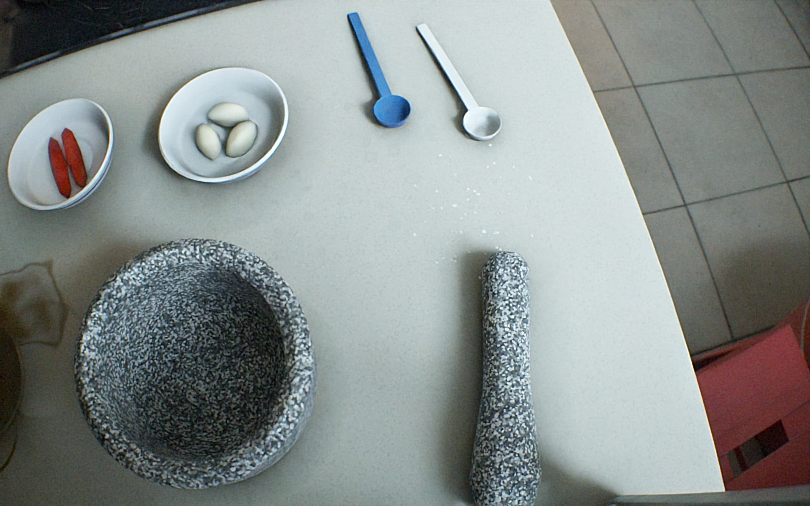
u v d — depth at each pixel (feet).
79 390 0.830
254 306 1.010
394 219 1.201
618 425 1.060
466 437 1.059
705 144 4.266
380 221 1.200
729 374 2.216
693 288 3.880
